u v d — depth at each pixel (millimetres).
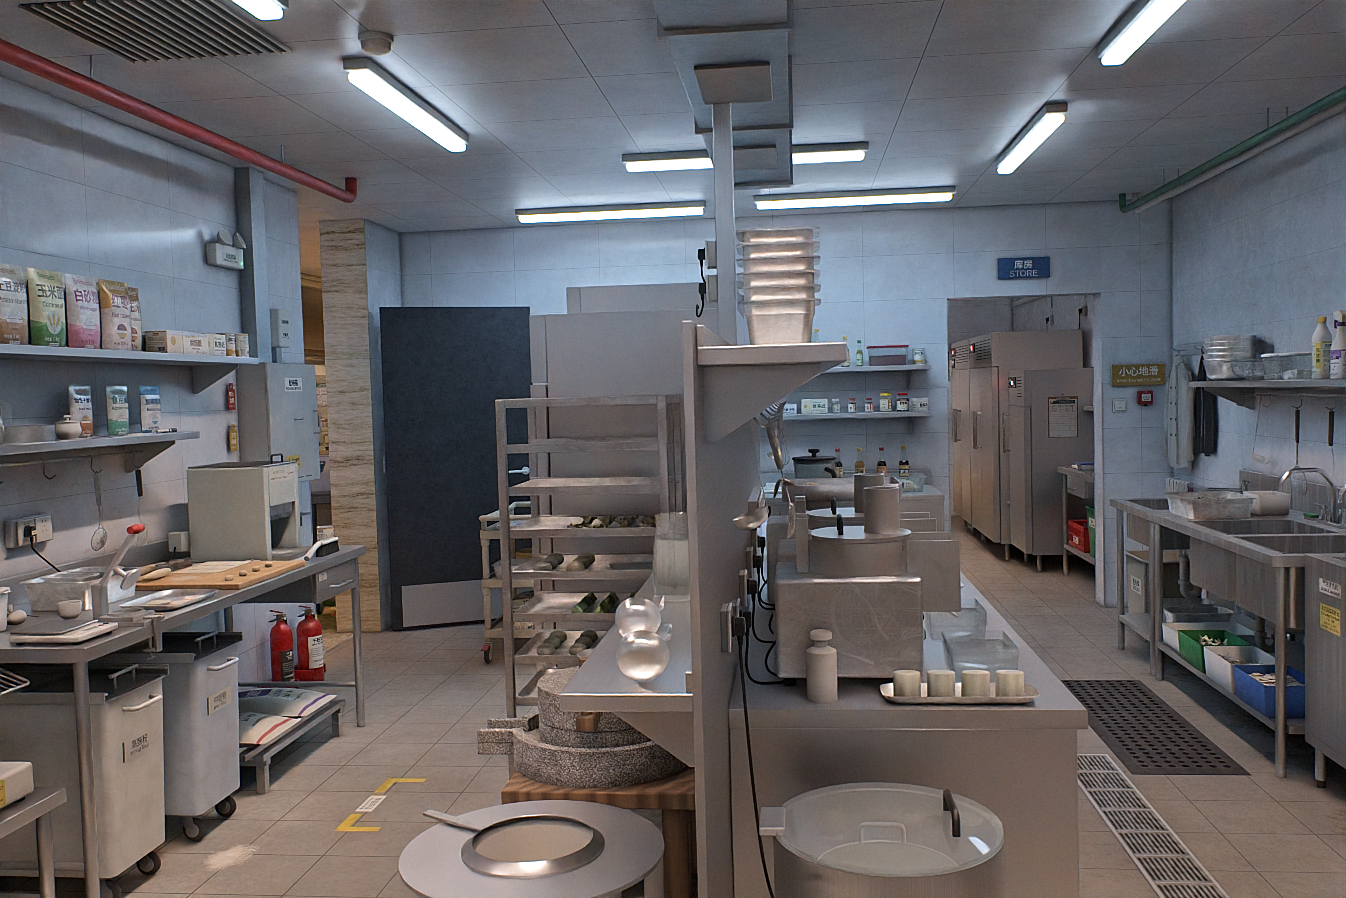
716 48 3053
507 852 2205
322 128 4809
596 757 2581
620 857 2079
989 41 3851
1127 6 3529
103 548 4438
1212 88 4568
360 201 6603
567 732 2664
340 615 7385
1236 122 5195
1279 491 5738
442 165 5647
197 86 4120
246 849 3843
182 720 3873
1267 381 5187
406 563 7367
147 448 4580
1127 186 6846
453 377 7422
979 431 10195
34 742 3391
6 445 3533
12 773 3012
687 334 1752
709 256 3610
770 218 7605
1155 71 4289
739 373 1912
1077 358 9426
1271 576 4339
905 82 4343
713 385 1918
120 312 4187
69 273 4269
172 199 4994
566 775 2597
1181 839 3705
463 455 7462
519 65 3974
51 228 4171
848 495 3356
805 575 2563
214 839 3942
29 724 3388
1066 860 2324
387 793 4352
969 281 7486
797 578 2532
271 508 4850
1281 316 5717
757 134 4101
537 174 5947
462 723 5257
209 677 3953
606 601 3480
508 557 3275
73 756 3380
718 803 2065
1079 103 4753
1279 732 4236
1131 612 6787
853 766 2362
